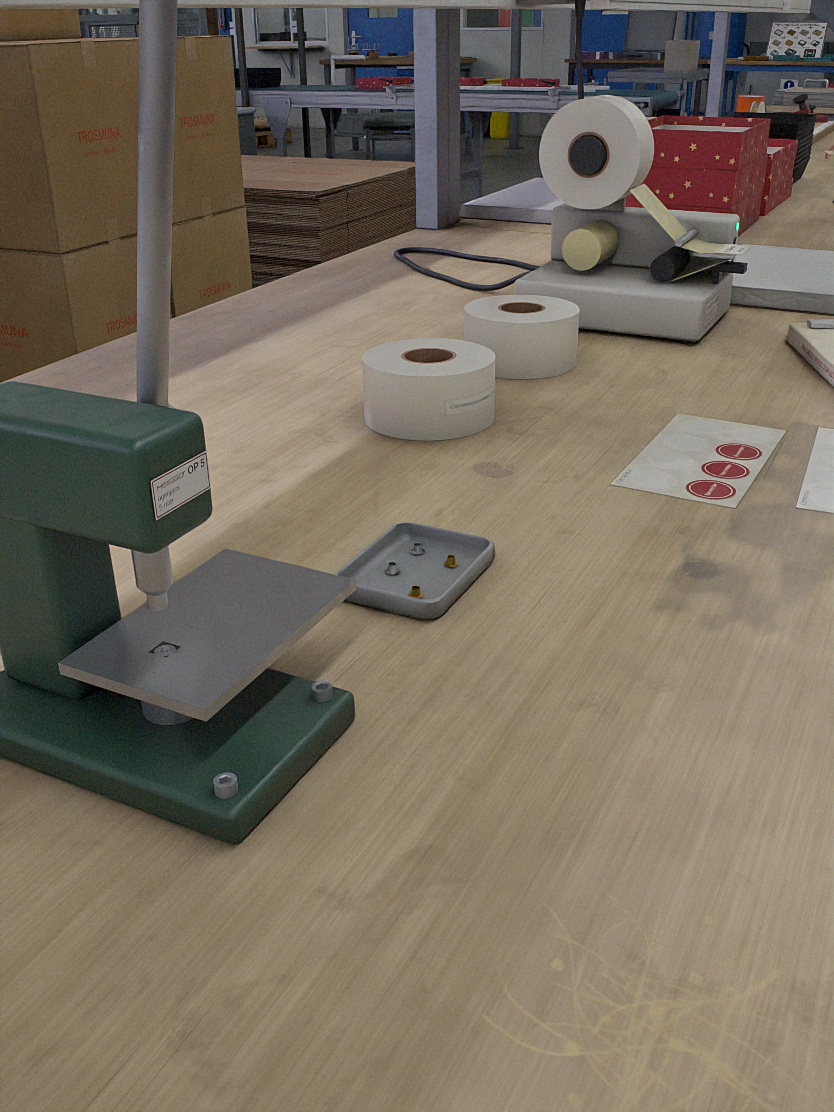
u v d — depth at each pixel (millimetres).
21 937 388
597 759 478
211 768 447
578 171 1089
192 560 659
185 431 421
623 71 7081
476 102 5111
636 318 1081
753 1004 357
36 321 2929
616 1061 339
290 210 3991
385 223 4404
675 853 423
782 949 378
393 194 4408
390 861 422
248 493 751
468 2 1107
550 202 1767
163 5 370
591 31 11124
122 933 390
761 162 1644
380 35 12187
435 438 838
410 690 529
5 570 470
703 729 496
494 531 690
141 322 433
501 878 413
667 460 794
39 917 397
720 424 862
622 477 766
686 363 1016
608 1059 339
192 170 3187
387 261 1460
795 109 4576
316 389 959
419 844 430
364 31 12253
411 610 587
